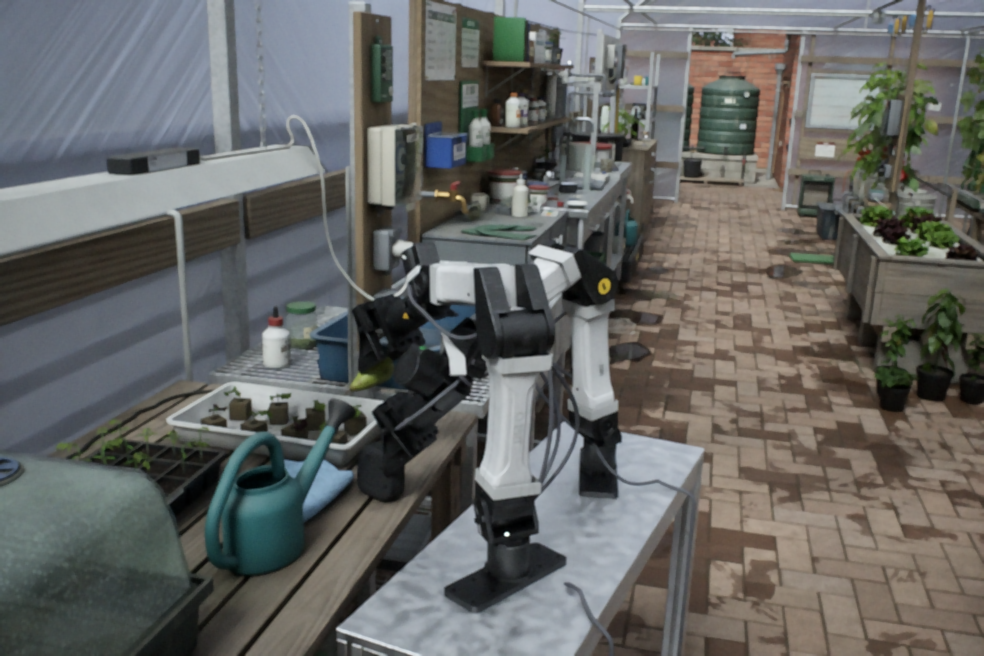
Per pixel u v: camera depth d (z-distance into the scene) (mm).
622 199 6532
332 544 1408
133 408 1903
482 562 1390
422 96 3561
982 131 7708
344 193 3041
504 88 4893
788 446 3873
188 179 1367
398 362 1423
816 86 10272
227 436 1695
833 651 2499
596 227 4688
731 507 3314
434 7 3595
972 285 4503
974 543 3112
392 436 1485
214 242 2267
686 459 1784
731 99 12947
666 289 6596
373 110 1815
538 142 5971
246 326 2499
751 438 3947
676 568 1887
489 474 1296
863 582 2848
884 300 4618
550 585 1334
